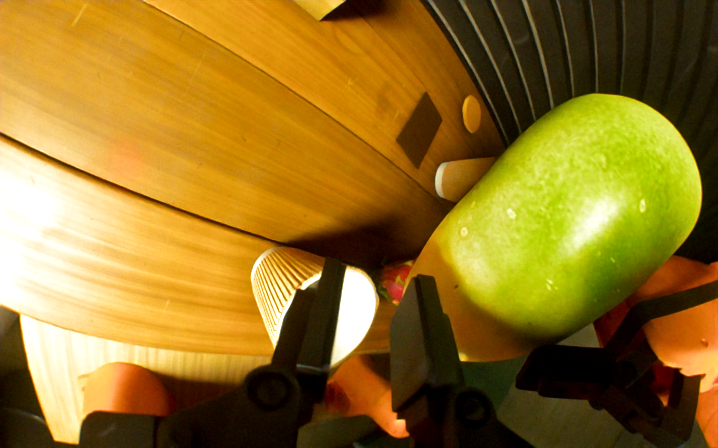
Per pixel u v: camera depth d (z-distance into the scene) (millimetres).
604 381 58
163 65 146
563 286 62
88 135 116
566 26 315
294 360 50
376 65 304
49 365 138
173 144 171
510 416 2142
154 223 170
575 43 338
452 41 514
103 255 139
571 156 60
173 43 146
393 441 2305
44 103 79
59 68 81
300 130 254
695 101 211
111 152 134
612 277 52
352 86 286
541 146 71
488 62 528
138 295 164
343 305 244
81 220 122
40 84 71
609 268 52
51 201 100
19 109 61
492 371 2558
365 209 340
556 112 72
